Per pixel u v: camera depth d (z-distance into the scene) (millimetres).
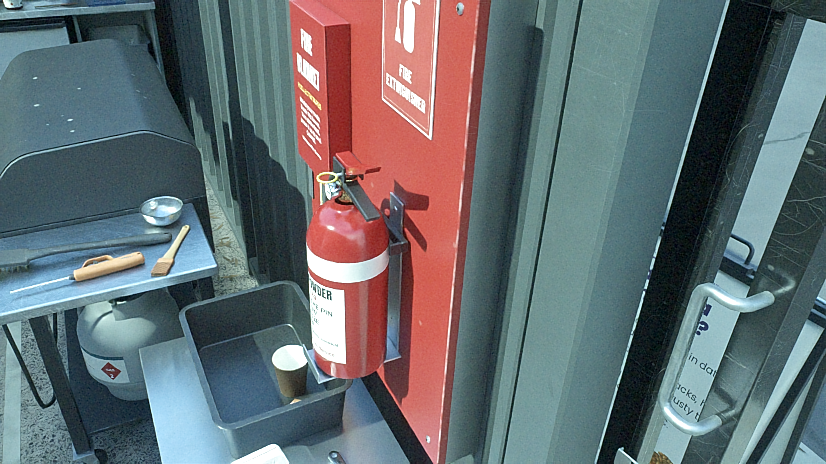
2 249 1540
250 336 1577
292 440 1314
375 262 973
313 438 1328
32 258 1464
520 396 953
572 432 907
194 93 3506
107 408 2121
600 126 680
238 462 955
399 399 1208
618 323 821
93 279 1456
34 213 1589
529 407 937
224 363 1497
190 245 1584
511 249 918
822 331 1443
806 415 1663
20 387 2360
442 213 881
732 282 1595
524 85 801
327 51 1041
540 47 765
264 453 972
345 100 1099
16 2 3235
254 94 2217
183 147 1675
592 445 954
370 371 1086
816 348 1447
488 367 1057
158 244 1582
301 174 1939
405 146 944
